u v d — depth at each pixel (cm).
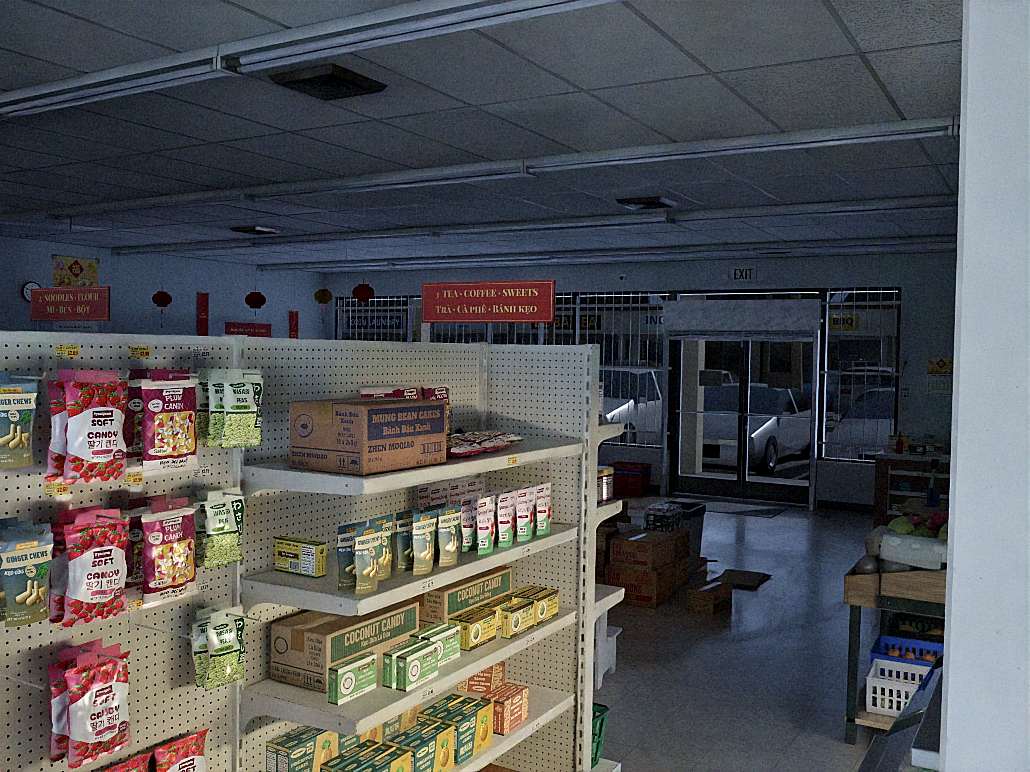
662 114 471.2
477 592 316.1
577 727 342.0
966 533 42.9
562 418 345.0
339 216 857.4
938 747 139.6
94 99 423.8
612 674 531.6
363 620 266.4
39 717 205.6
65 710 202.8
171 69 389.8
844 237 941.1
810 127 491.8
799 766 415.0
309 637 254.6
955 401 43.2
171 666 236.5
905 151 543.6
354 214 843.4
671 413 1227.2
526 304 352.4
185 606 239.9
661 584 679.4
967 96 42.5
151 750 231.8
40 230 995.4
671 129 502.7
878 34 347.3
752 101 443.6
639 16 333.7
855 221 830.0
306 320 1480.6
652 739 442.3
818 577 772.9
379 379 305.4
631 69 397.2
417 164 610.1
